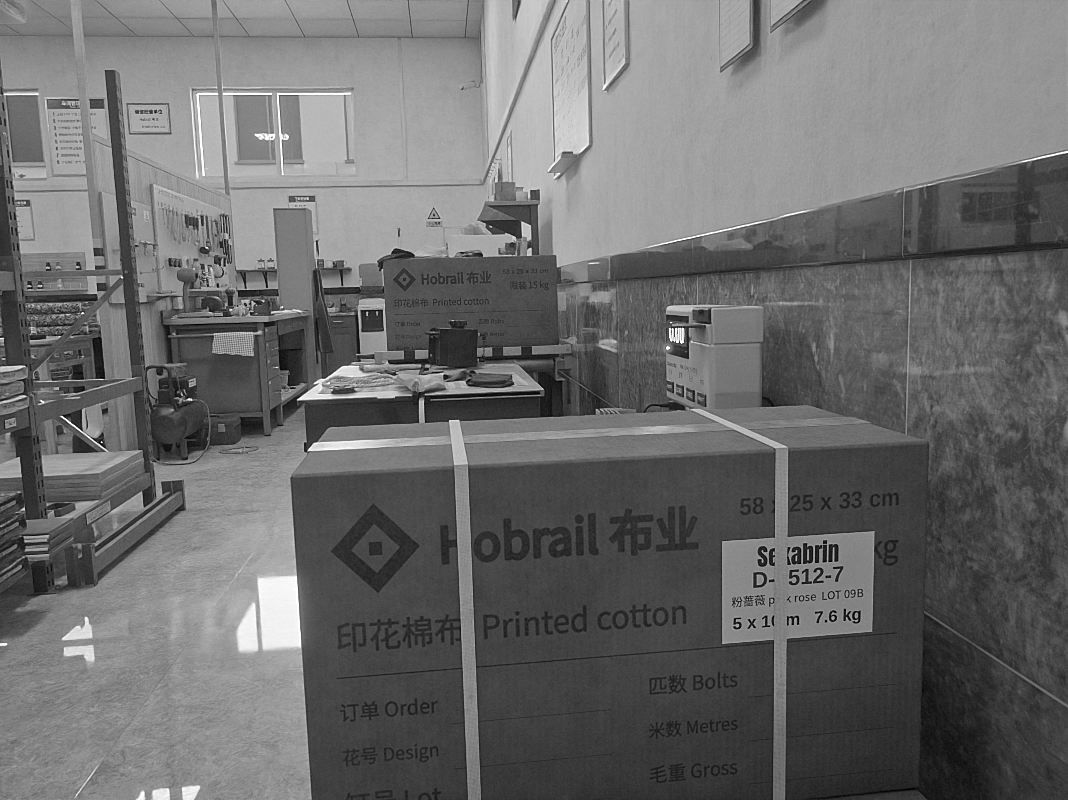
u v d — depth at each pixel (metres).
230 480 4.588
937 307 0.899
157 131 9.381
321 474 0.728
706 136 1.703
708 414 0.987
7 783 1.739
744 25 1.416
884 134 1.028
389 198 9.763
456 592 0.754
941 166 0.915
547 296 2.901
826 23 1.166
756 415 0.976
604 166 2.749
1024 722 0.788
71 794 1.694
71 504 3.217
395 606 0.749
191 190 6.667
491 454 0.787
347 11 8.632
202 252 6.709
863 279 1.054
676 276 1.891
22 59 9.142
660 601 0.780
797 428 0.881
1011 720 0.807
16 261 2.755
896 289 0.978
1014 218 0.758
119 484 3.594
